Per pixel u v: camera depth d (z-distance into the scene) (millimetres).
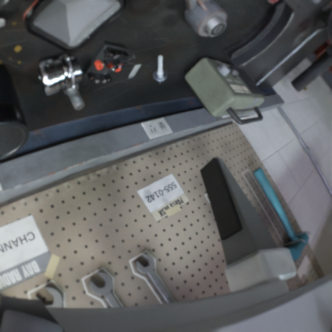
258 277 70
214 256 594
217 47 611
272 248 80
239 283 75
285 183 965
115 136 570
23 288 347
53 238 422
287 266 76
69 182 492
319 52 1259
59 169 461
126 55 416
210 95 610
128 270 470
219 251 609
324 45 1218
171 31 456
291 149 1142
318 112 1791
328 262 903
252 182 810
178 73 641
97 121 592
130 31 395
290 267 76
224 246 86
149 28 414
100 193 519
